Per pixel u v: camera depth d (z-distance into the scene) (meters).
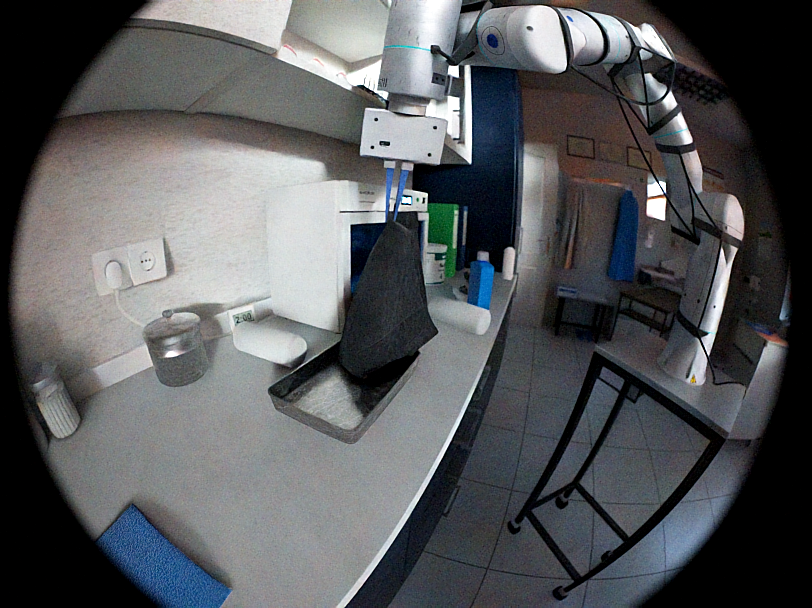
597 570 0.382
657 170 1.977
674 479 0.793
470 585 0.626
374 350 0.490
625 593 0.340
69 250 0.246
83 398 0.266
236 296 0.667
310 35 0.571
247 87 0.372
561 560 0.537
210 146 0.497
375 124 0.362
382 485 0.274
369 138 0.376
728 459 0.647
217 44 0.206
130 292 0.397
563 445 0.665
